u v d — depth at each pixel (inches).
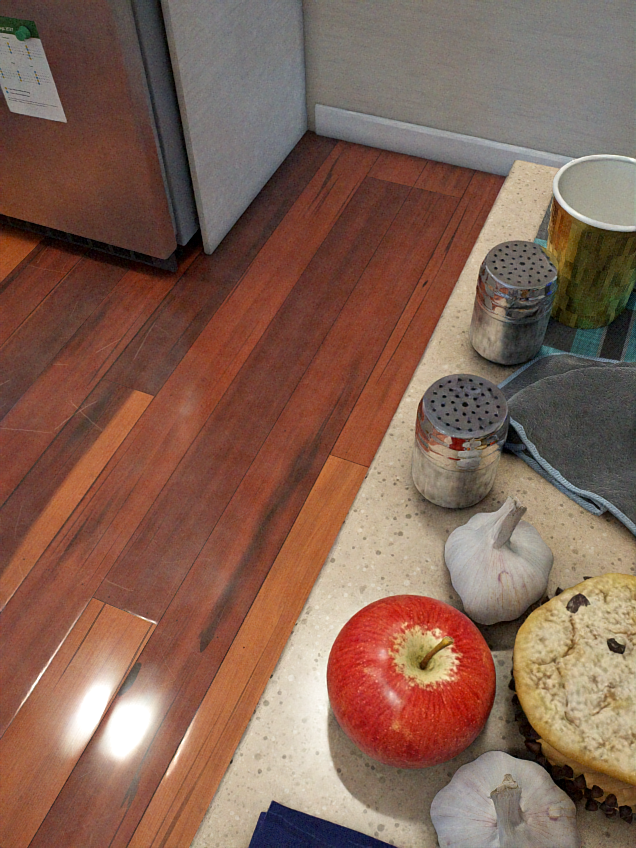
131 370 69.27
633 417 18.63
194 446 64.03
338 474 62.02
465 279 23.40
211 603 55.57
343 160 87.77
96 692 51.88
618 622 14.81
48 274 77.30
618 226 18.72
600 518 18.31
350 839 14.21
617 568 17.52
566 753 13.55
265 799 14.78
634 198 20.94
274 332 71.69
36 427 65.62
